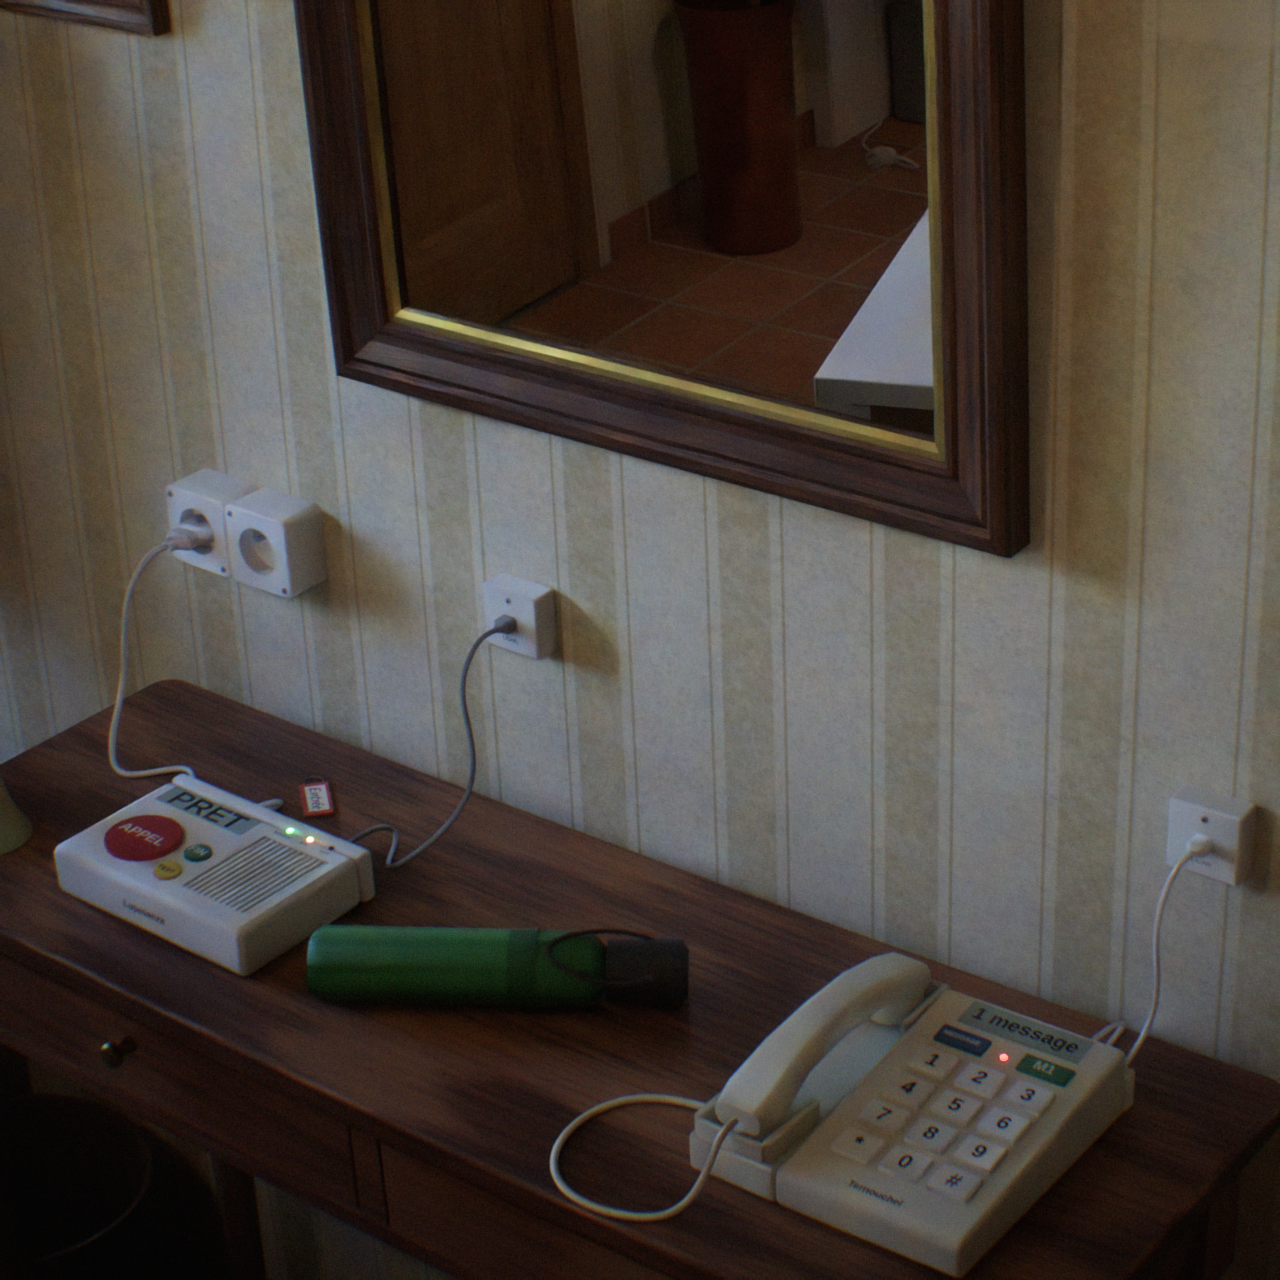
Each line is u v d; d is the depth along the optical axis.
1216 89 1.504
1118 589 1.654
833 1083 1.626
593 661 1.946
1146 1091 1.655
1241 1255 1.767
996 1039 1.629
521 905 1.874
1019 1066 1.602
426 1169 1.688
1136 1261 1.505
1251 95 1.493
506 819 1.983
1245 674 1.618
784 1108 1.567
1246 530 1.586
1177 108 1.523
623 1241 1.549
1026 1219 1.544
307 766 2.059
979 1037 1.628
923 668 1.766
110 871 1.845
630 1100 1.658
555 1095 1.669
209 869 1.846
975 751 1.763
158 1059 1.833
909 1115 1.575
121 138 2.071
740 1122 1.564
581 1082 1.681
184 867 1.847
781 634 1.830
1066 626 1.687
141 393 2.156
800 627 1.818
